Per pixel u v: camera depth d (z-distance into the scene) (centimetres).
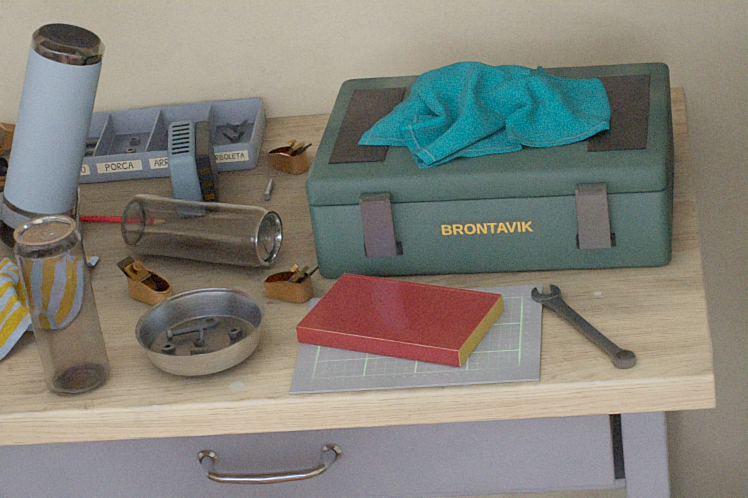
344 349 196.0
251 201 227.4
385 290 201.2
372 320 196.4
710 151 244.4
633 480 197.9
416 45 240.9
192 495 203.5
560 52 239.7
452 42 240.3
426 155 203.1
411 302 198.5
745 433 264.3
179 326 202.2
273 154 232.9
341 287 202.9
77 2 242.1
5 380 199.4
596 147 202.0
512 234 203.2
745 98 240.5
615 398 186.5
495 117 207.4
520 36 239.1
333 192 203.7
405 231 204.8
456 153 204.1
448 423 196.3
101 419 192.9
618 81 215.3
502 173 200.3
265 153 238.1
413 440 197.7
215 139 242.7
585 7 236.6
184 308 202.6
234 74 245.0
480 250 204.7
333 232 206.1
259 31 241.9
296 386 191.1
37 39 212.6
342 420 190.5
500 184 200.5
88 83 214.4
